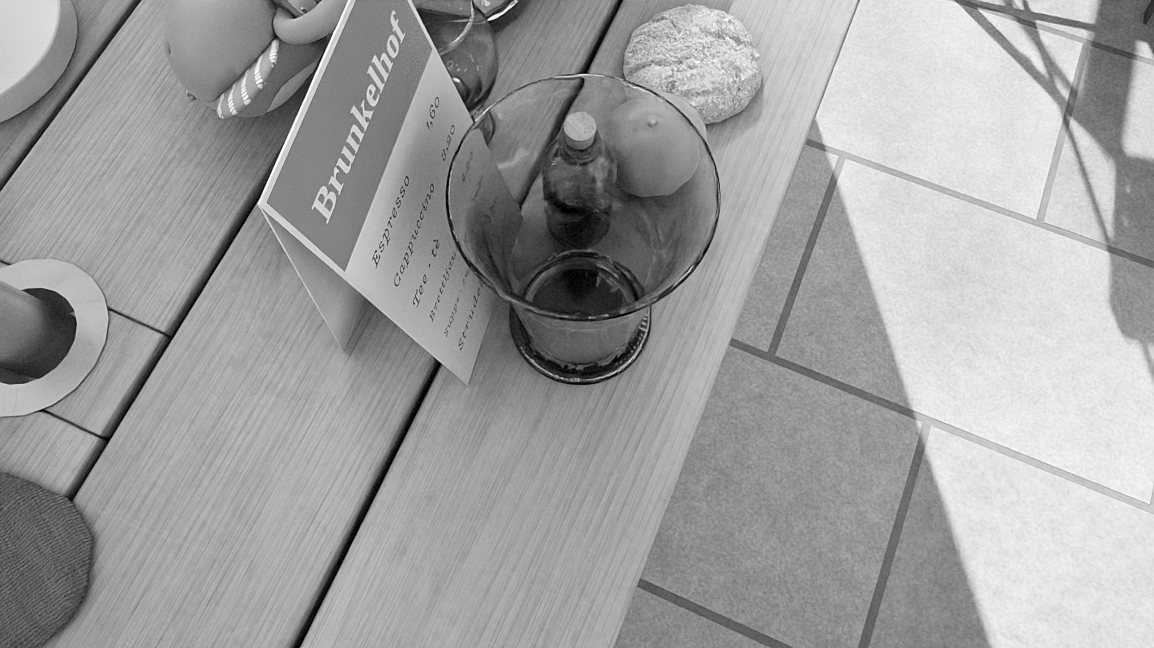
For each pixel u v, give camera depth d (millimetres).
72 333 427
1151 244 1229
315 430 400
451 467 392
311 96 233
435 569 377
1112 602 1061
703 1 483
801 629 1056
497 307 420
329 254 259
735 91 447
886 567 1080
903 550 1087
